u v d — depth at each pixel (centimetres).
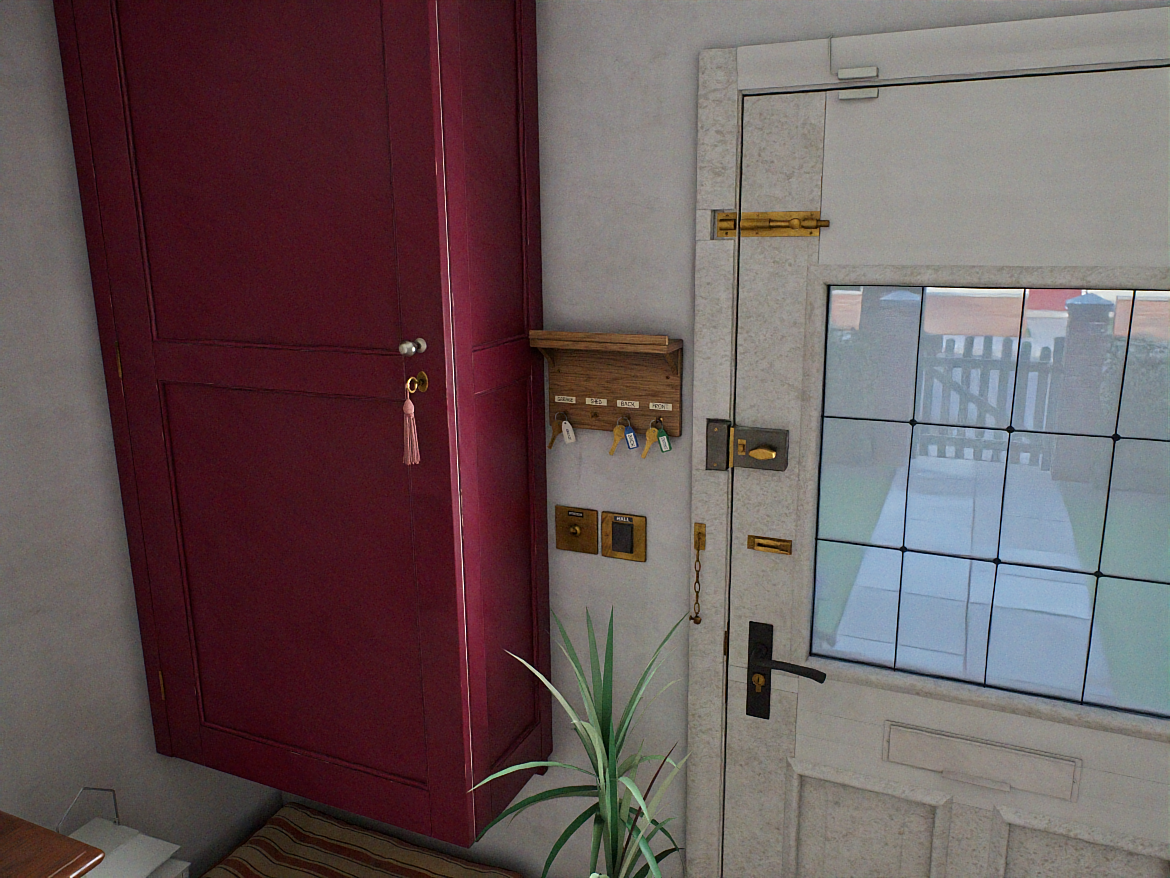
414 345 128.5
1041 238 124.2
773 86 133.2
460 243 131.4
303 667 158.2
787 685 154.6
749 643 155.3
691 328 147.6
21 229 145.6
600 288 152.7
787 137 135.1
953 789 146.5
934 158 127.5
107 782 169.4
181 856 187.6
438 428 133.8
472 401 138.3
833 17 128.8
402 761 153.2
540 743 172.3
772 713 156.9
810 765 155.7
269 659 161.3
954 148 126.2
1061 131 120.5
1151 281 119.1
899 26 125.6
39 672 154.9
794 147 135.0
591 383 155.5
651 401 151.6
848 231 134.4
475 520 142.2
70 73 148.9
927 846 151.8
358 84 127.9
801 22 130.7
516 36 143.0
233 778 199.6
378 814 157.0
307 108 132.3
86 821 166.0
